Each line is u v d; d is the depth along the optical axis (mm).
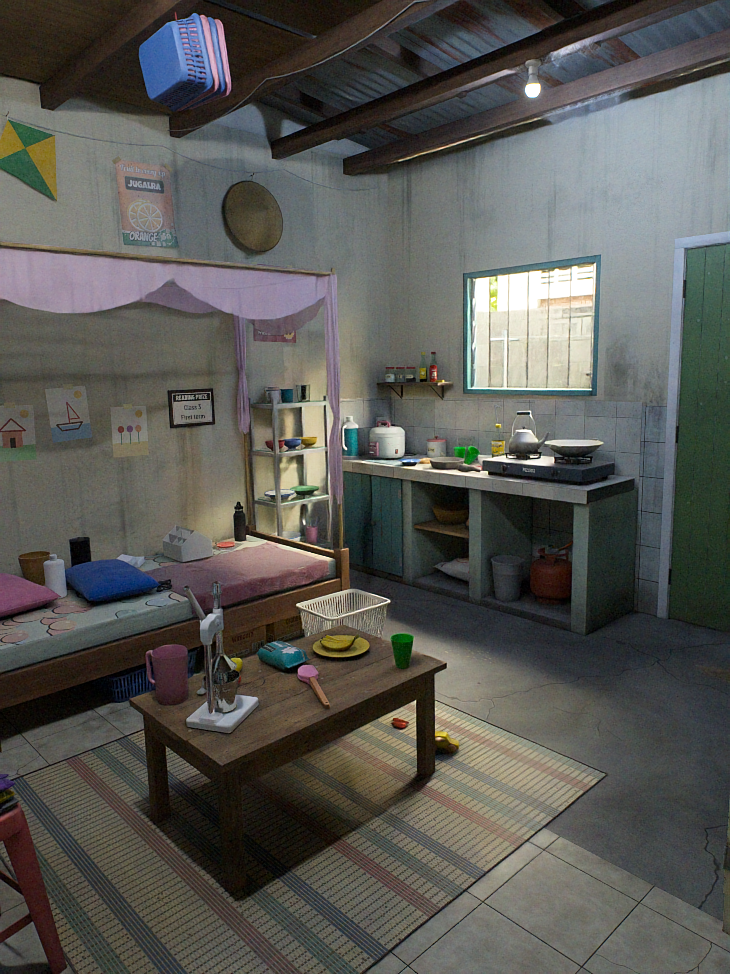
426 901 1961
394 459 5005
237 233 4290
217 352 4351
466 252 4729
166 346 4118
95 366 3848
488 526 4292
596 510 3757
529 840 2201
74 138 3651
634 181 3858
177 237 4093
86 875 2092
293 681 2380
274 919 1906
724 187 3537
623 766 2590
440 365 5017
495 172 4487
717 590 3820
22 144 3465
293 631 3872
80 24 2894
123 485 4028
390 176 5129
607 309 4064
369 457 5144
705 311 3681
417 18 2697
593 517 3743
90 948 1827
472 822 2293
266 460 4686
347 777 2559
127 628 3133
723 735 2786
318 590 3833
